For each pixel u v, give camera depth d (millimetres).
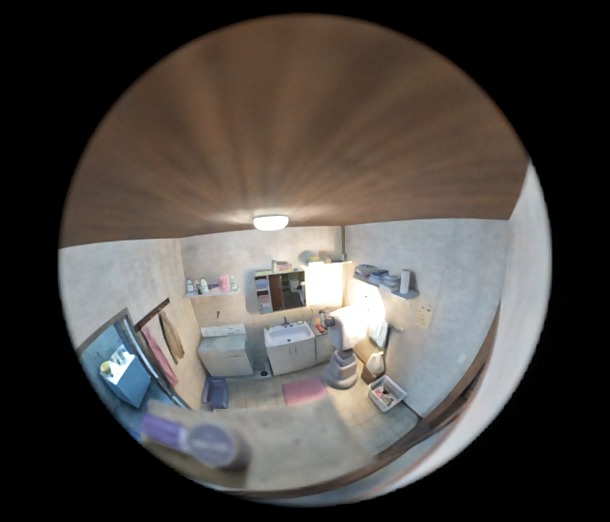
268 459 117
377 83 54
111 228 243
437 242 968
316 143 177
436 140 108
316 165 255
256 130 133
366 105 89
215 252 1871
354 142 169
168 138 86
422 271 1154
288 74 54
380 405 1139
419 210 675
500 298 348
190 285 1683
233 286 1887
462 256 738
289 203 592
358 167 257
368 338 2007
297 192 441
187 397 847
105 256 366
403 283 1223
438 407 537
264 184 341
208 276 1878
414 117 84
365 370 1699
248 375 1827
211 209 507
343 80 60
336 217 1175
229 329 2022
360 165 247
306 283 2377
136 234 552
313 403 323
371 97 76
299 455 139
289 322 2386
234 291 1854
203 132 107
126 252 621
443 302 917
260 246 2068
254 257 2063
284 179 322
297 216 1022
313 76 58
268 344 1842
